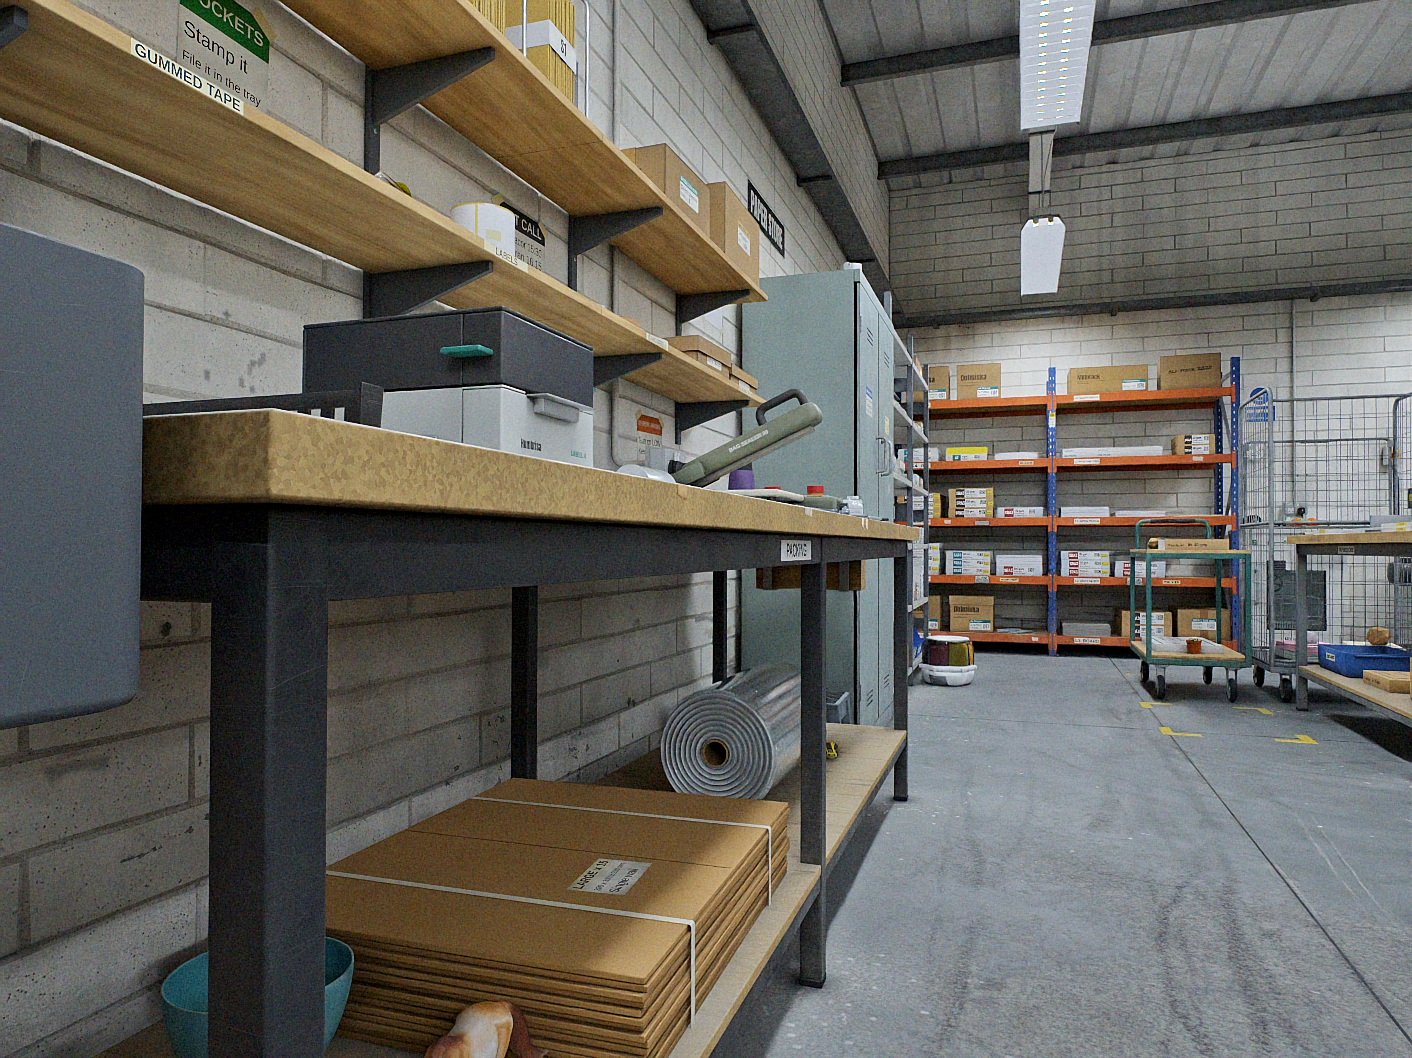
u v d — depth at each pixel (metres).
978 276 7.332
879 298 6.605
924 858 2.272
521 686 1.806
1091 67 5.664
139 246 1.137
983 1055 1.390
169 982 0.924
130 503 0.351
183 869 1.195
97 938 1.084
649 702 2.696
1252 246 6.692
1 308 0.305
